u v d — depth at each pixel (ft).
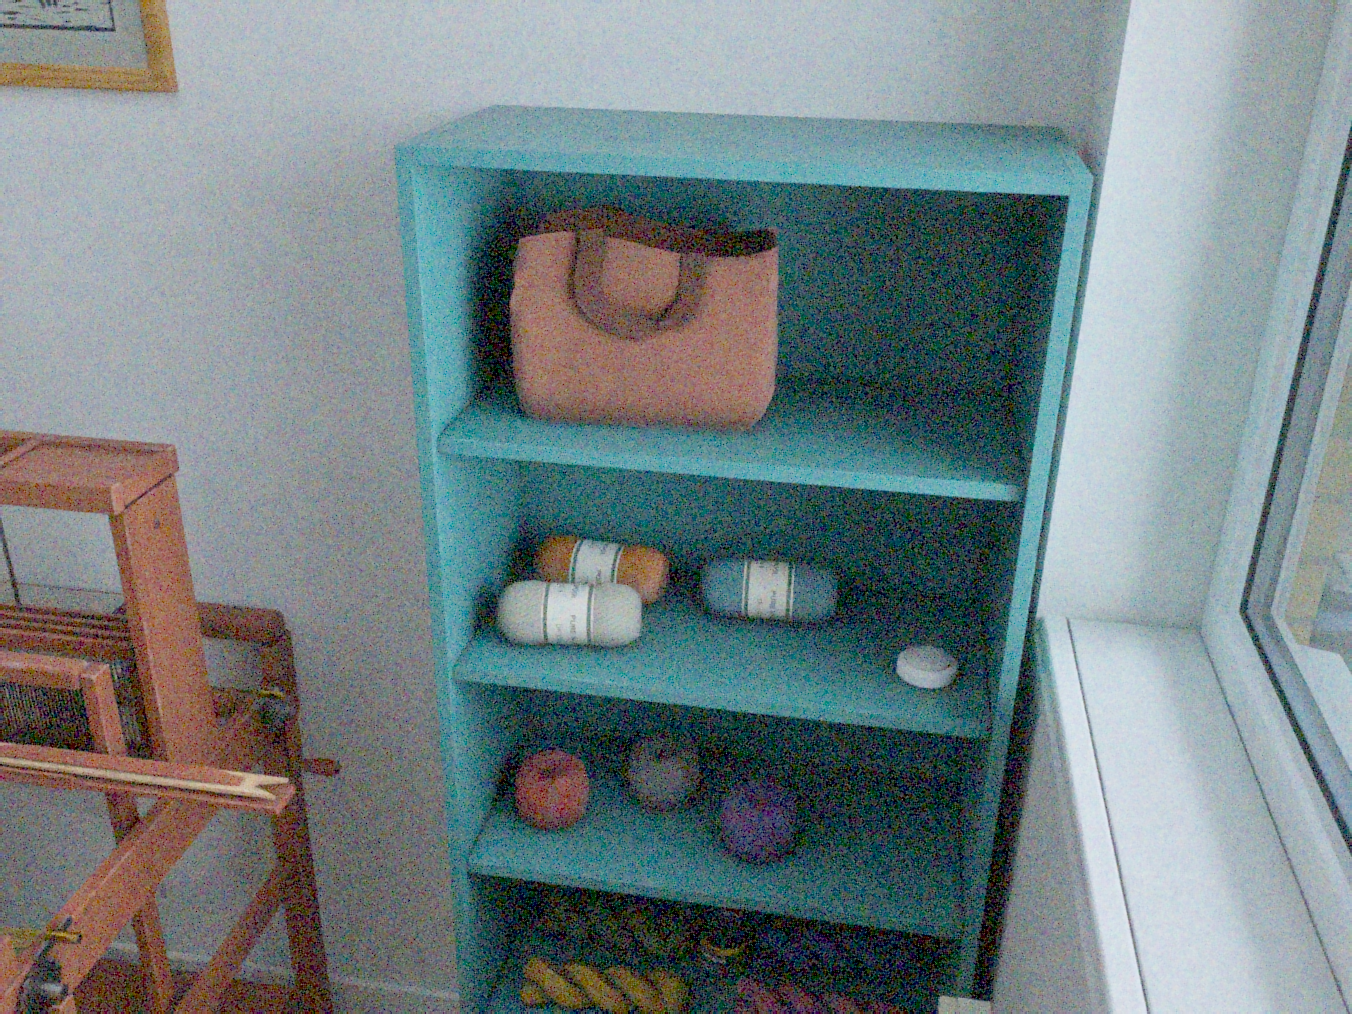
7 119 5.372
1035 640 4.817
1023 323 4.732
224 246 5.438
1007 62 4.598
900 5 4.582
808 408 4.827
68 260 5.596
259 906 6.019
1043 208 4.407
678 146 4.099
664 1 4.717
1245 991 3.121
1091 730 4.145
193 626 5.210
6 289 5.711
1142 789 3.849
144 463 4.805
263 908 6.047
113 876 4.801
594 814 5.575
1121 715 4.212
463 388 4.733
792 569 5.150
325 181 5.238
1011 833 5.012
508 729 5.756
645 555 5.247
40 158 5.419
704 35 4.742
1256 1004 3.084
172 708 5.106
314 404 5.678
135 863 4.941
